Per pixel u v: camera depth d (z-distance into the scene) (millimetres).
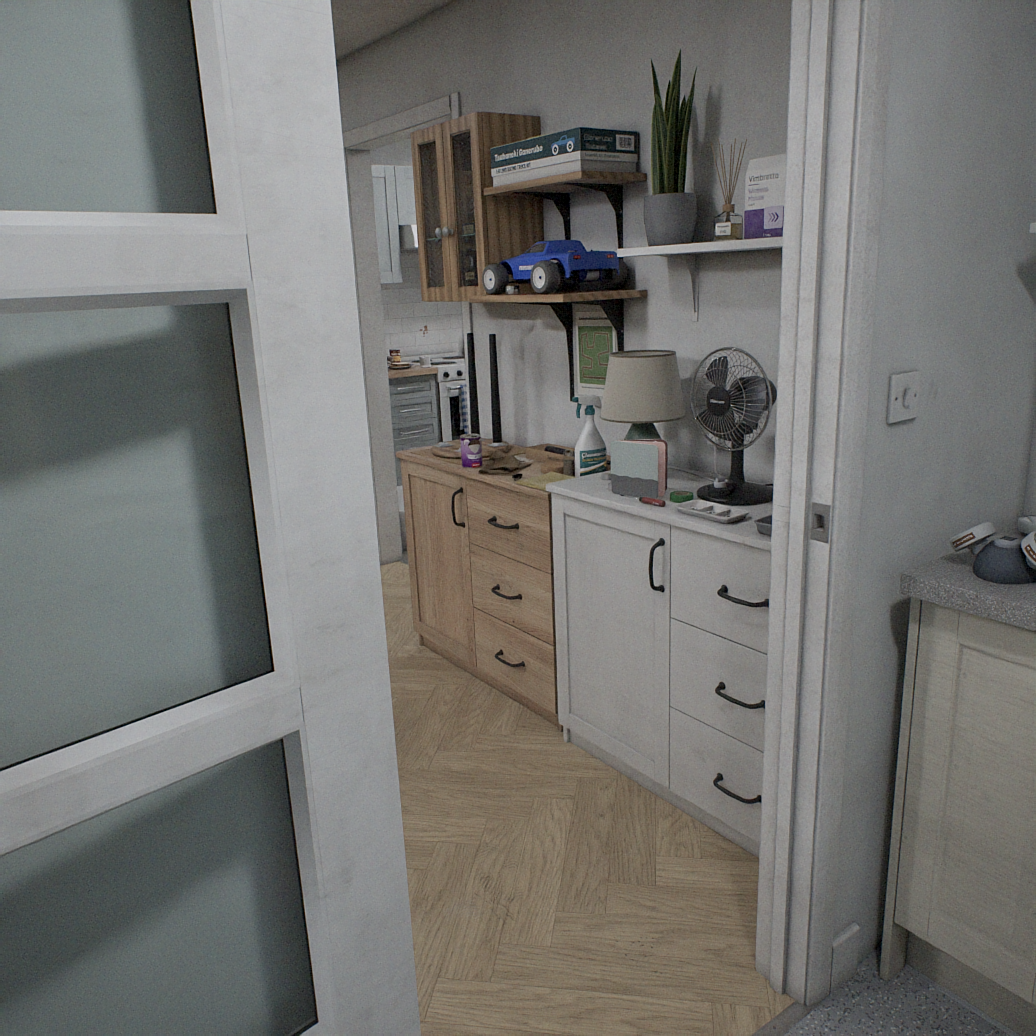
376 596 899
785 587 1617
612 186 2721
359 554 876
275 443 792
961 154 1527
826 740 1622
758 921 1843
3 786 685
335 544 854
